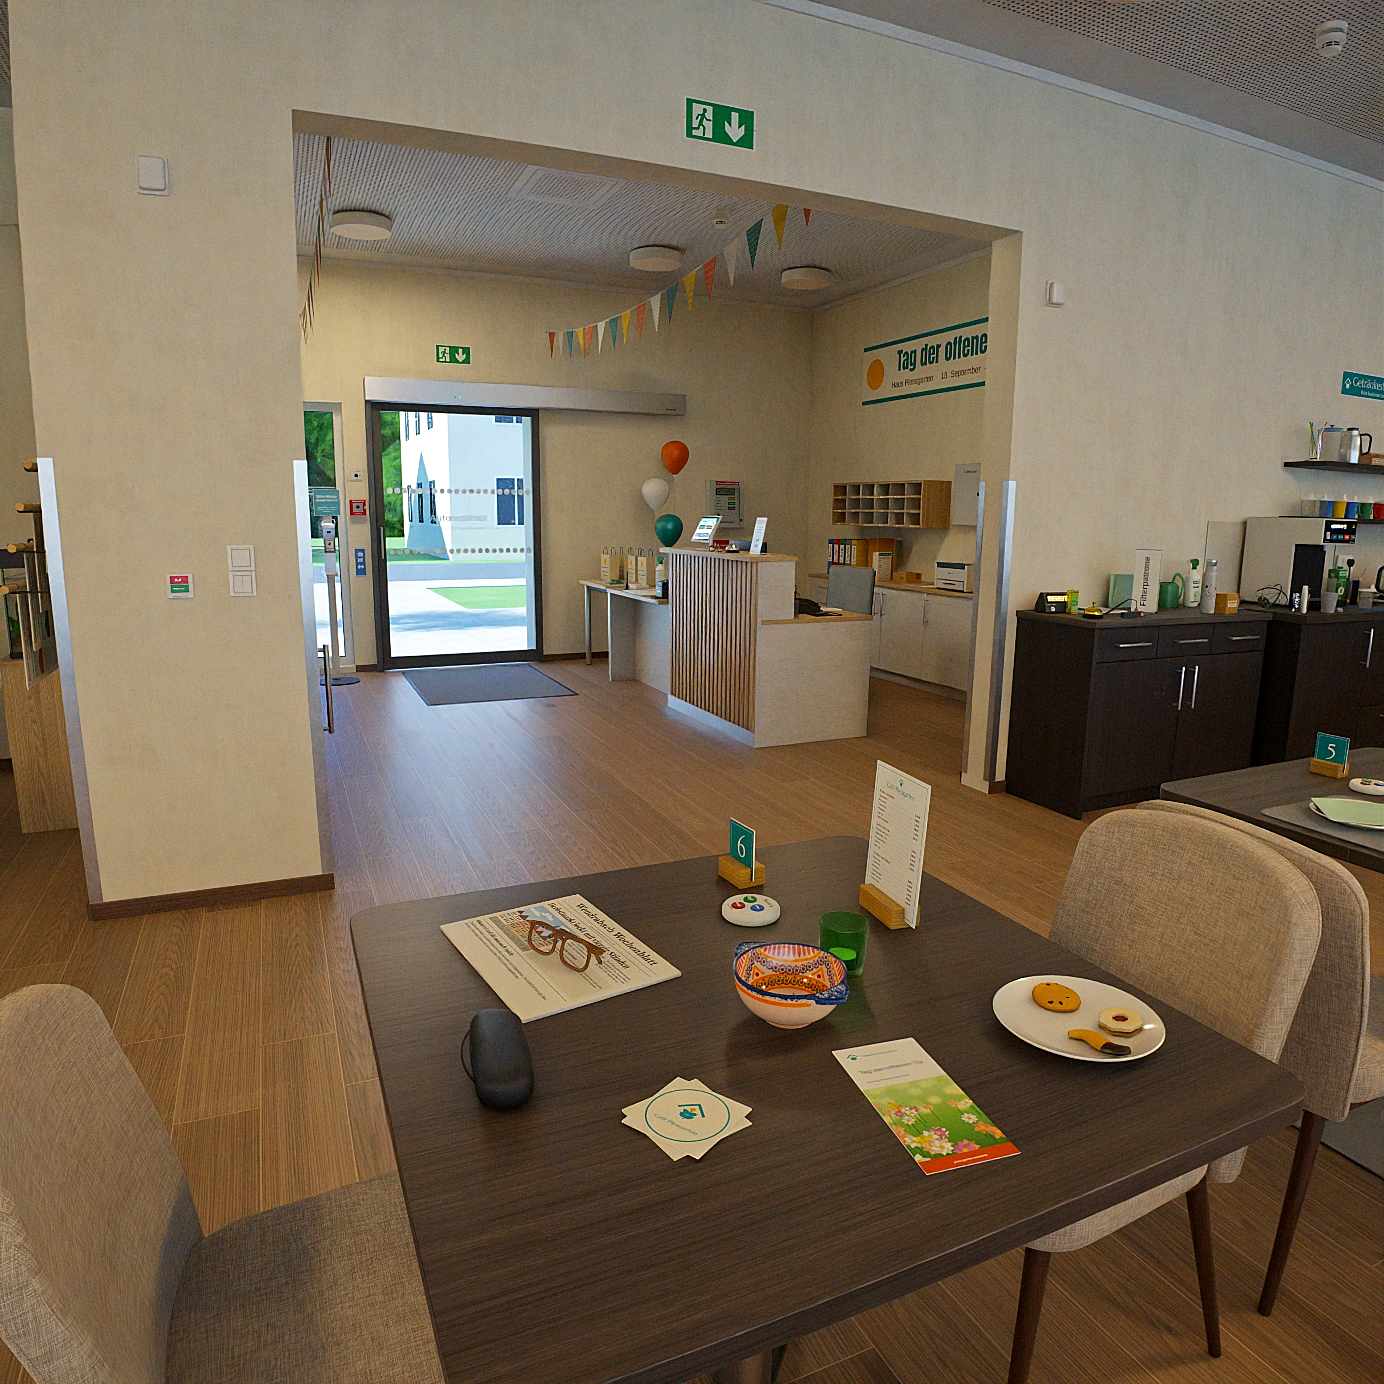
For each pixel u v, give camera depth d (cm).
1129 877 156.8
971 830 402.5
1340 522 462.6
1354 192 494.4
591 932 130.8
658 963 122.0
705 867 157.1
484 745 540.3
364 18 286.2
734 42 337.1
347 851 369.3
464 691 697.7
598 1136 88.2
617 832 396.3
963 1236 75.6
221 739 308.5
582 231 649.2
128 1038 233.3
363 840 382.0
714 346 859.2
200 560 296.3
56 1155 85.2
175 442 287.2
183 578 294.0
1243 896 137.4
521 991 114.2
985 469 440.5
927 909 140.8
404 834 390.0
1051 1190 80.9
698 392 860.9
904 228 632.9
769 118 348.2
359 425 745.9
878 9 349.6
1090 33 360.9
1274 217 470.6
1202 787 205.3
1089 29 357.8
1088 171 414.9
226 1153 191.8
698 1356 65.0
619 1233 75.9
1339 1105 145.4
